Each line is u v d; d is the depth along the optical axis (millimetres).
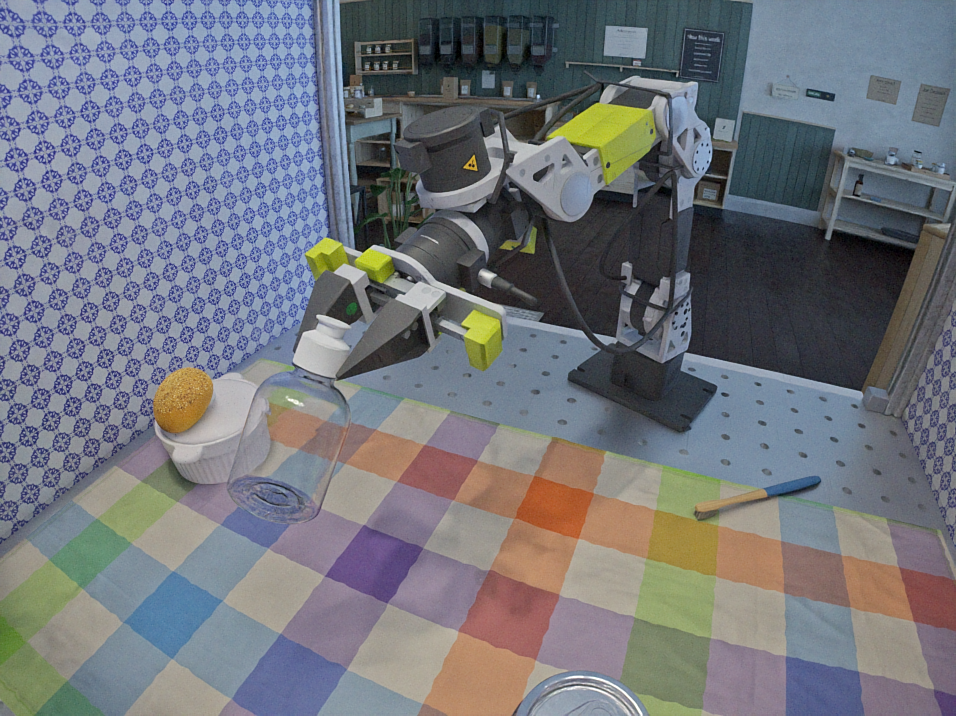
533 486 544
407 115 5515
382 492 534
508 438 615
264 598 416
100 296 508
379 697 348
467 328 332
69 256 460
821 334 2640
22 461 445
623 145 432
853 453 588
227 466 526
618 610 417
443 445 602
